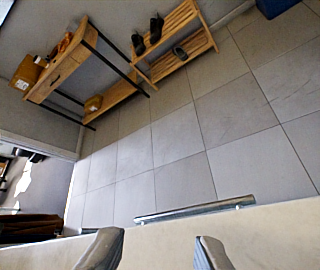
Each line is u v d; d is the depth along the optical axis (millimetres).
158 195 1257
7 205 3070
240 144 1048
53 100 2142
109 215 1474
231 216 137
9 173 3781
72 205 1862
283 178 858
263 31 1267
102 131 2093
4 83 1803
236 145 1060
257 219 126
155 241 167
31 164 3154
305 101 932
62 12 1361
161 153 1396
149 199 1291
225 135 1129
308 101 923
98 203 1621
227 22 1521
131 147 1651
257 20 1339
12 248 341
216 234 138
